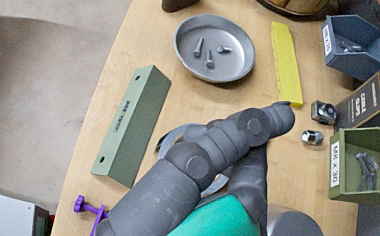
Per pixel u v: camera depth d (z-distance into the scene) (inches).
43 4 65.93
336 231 18.69
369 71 19.71
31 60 59.16
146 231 5.27
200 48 21.42
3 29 60.66
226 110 20.71
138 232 5.26
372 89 18.05
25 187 48.69
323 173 20.36
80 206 15.42
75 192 16.35
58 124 55.09
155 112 19.16
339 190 14.98
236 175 6.79
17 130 52.53
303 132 20.94
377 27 21.25
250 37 24.06
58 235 15.07
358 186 16.89
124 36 21.45
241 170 6.85
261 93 21.95
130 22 22.10
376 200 15.50
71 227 15.47
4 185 47.60
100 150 17.54
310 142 20.42
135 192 5.79
